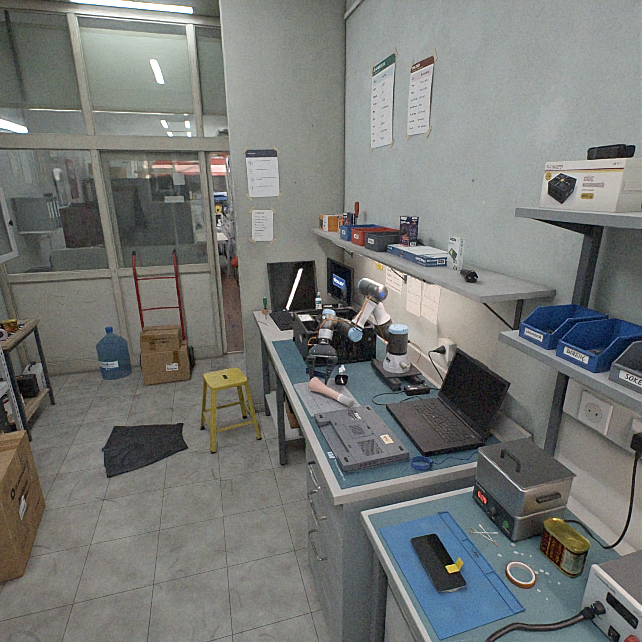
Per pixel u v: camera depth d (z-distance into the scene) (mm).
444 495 1237
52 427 3158
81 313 3940
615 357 872
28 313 3816
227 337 4979
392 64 2118
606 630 842
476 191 1578
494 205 1489
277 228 2950
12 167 4124
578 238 1169
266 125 2727
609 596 827
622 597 800
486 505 1145
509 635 853
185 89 3671
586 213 827
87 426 3168
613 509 1100
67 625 1740
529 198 1328
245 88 2628
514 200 1392
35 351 3930
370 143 2480
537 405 1379
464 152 1625
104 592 1879
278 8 2546
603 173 832
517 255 1403
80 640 1682
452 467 1374
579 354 898
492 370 1586
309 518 1822
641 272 1009
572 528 1010
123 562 2028
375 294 1835
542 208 962
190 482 2567
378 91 2303
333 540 1429
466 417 1570
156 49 3525
